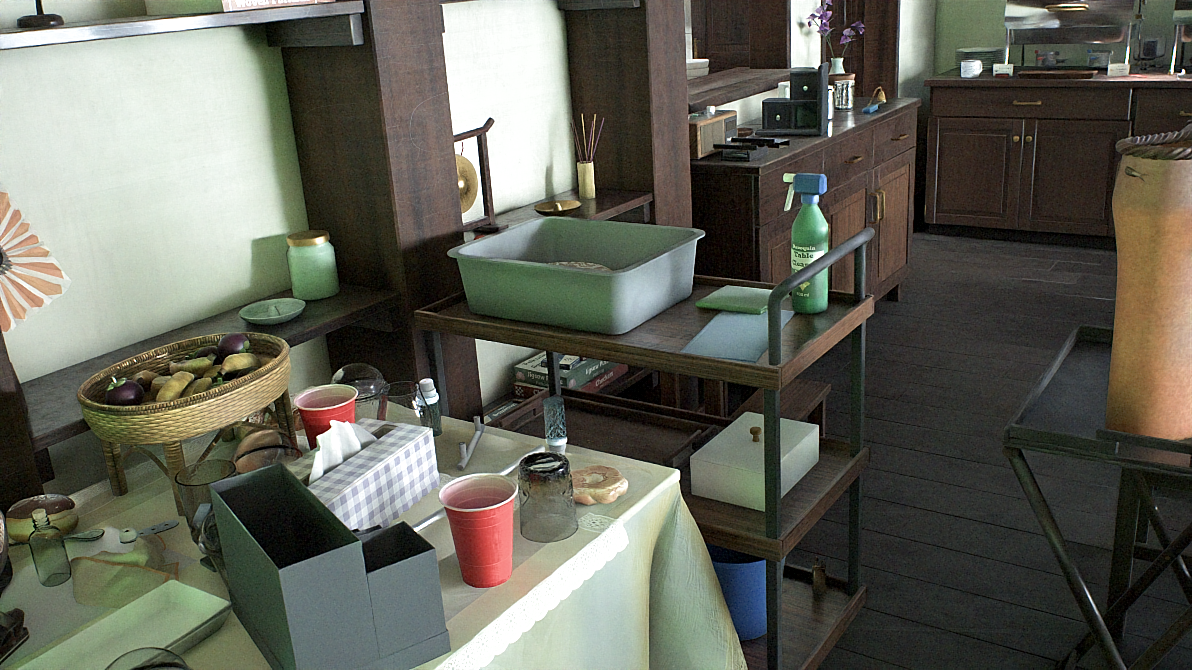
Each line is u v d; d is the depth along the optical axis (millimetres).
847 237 3932
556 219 2380
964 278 4874
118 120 1998
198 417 1527
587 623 1434
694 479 2063
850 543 2250
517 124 2972
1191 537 1928
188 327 2156
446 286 2399
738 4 4747
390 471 1495
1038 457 3173
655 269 2053
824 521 2903
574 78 3129
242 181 2244
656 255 2031
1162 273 1475
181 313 2165
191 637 1230
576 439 2336
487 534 1296
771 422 1796
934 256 5243
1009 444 1602
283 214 2344
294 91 2291
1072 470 3083
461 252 2181
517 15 2909
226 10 1869
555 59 3075
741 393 3539
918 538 2789
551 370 2567
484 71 2829
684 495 2076
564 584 1356
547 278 2036
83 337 1998
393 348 2369
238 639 1260
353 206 2299
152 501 1616
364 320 2346
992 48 5608
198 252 2179
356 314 2197
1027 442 1585
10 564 1449
